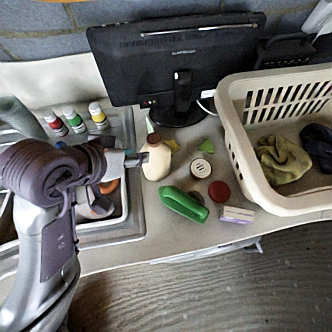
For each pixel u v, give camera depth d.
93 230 0.576
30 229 0.242
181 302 1.181
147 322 1.147
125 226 0.580
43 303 0.294
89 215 0.563
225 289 1.214
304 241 1.358
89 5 0.537
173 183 0.649
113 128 0.762
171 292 1.202
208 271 1.261
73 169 0.252
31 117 0.780
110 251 0.544
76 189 0.633
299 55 0.688
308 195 0.390
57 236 0.272
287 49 0.690
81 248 0.543
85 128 0.742
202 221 0.556
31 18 0.541
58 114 0.789
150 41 0.528
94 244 0.549
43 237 0.254
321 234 1.386
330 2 0.650
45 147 0.239
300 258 1.309
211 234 0.572
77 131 0.725
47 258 0.273
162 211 0.604
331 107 0.742
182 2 0.582
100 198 0.323
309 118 0.773
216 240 0.563
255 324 1.163
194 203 0.536
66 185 0.233
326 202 0.383
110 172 0.322
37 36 0.579
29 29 0.562
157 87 0.658
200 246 0.555
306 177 0.658
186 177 0.660
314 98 0.684
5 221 0.564
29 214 0.238
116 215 0.594
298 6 0.664
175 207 0.575
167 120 0.759
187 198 0.542
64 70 0.684
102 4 0.542
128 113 0.792
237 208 0.552
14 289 0.287
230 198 0.627
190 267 1.273
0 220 0.554
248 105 0.823
